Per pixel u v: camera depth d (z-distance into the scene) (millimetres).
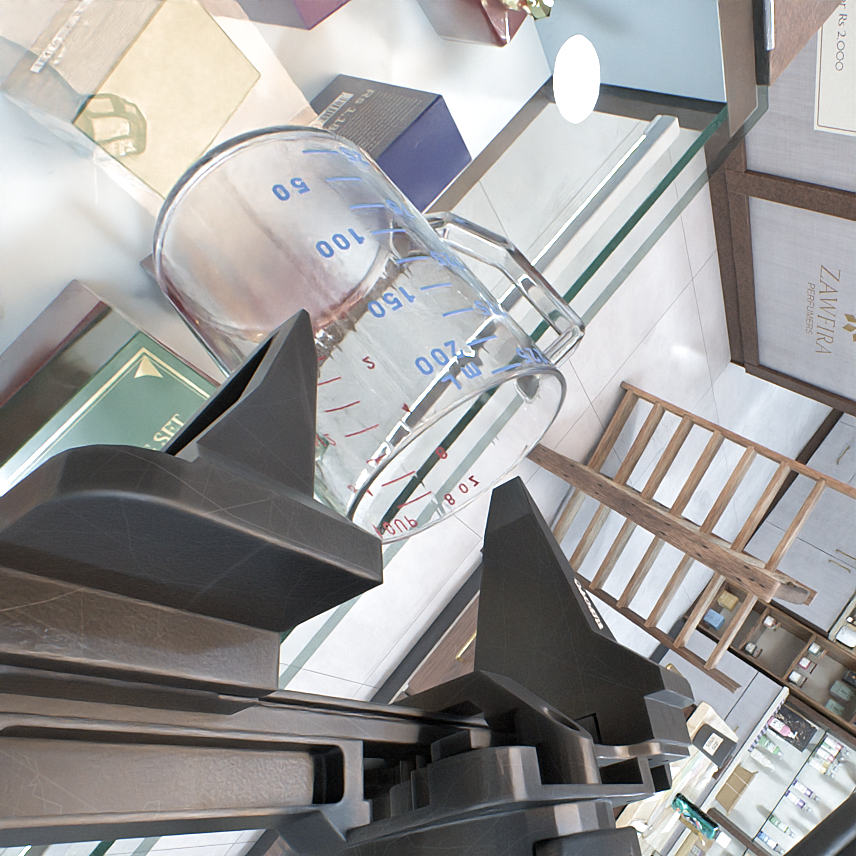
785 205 1715
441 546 1763
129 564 53
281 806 72
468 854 77
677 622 3989
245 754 74
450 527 1750
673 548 3241
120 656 55
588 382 1898
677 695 151
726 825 3542
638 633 3524
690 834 3450
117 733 60
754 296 2122
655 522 1581
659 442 2480
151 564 54
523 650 162
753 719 3557
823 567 3749
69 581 53
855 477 3913
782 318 2134
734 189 1758
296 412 91
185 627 62
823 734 3805
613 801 106
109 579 54
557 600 160
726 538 3886
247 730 72
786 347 2259
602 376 1939
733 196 1785
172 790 65
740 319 2311
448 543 1780
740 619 1768
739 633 4214
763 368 2448
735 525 3889
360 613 1647
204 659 62
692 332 2227
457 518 1753
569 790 85
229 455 72
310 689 1651
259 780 74
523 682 160
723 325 2381
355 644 1697
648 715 142
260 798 74
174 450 96
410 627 1848
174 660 59
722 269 2133
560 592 161
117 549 51
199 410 103
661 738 143
